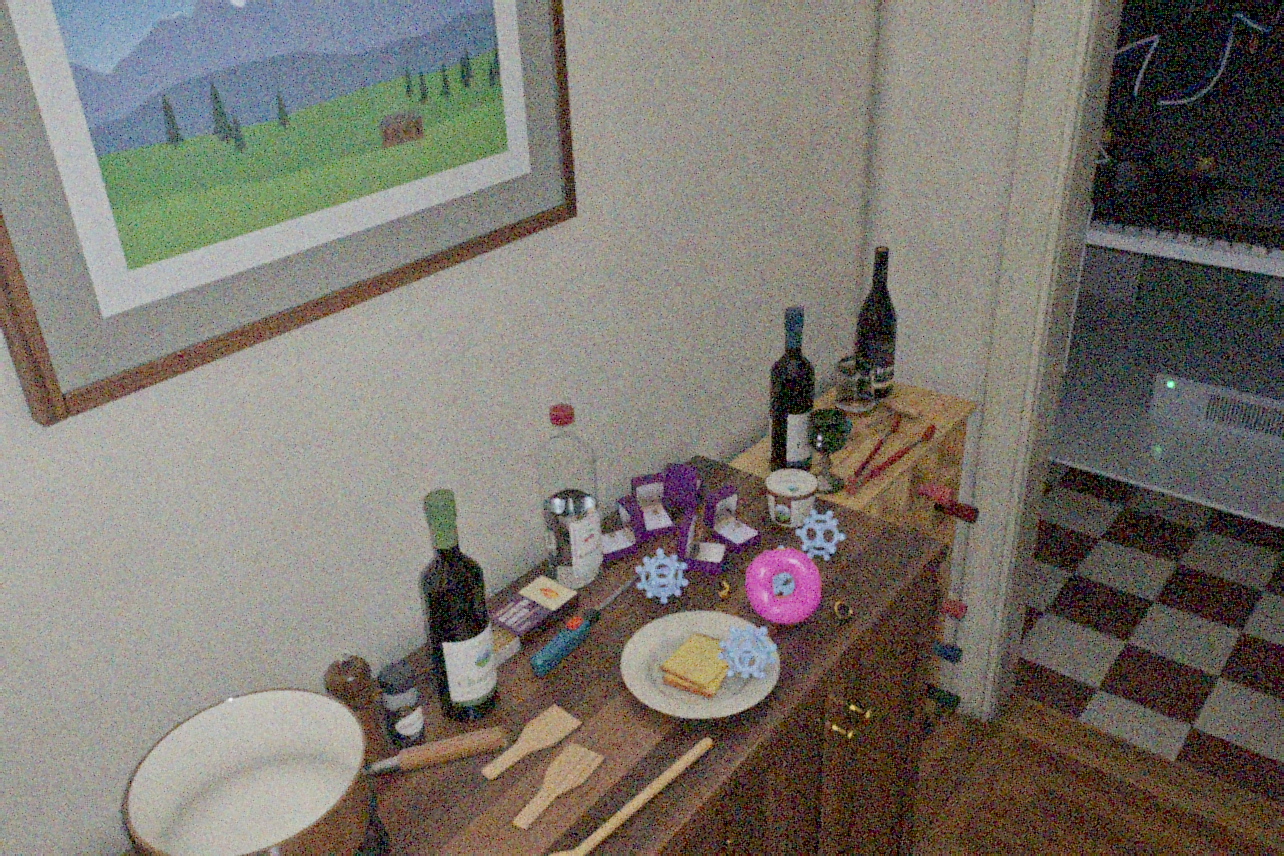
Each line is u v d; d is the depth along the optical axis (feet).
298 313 3.890
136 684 3.889
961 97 6.518
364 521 4.506
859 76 6.641
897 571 5.198
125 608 3.773
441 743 3.338
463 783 4.158
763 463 6.524
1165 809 7.489
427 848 3.904
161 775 3.489
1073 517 10.537
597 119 4.939
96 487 3.573
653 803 4.036
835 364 7.446
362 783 3.365
